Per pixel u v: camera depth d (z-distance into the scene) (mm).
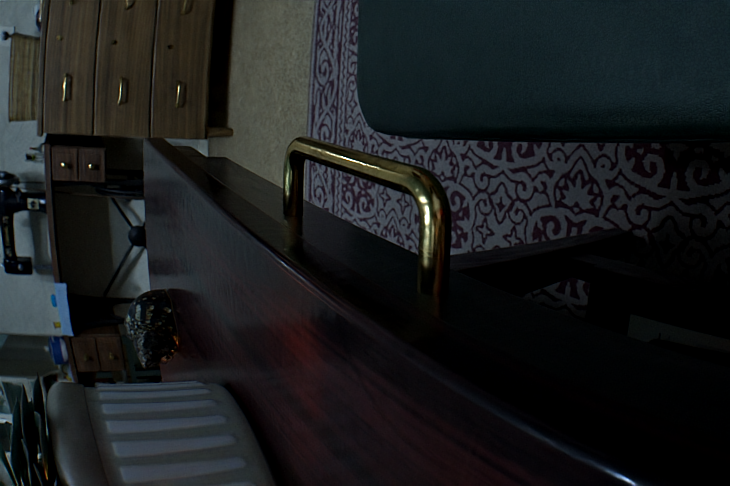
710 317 459
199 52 1980
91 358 1609
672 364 116
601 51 297
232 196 254
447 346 118
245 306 201
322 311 147
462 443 98
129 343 2134
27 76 1614
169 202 324
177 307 317
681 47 259
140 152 2208
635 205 731
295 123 1616
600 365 119
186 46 1947
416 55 426
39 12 1608
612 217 759
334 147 222
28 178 1862
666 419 91
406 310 139
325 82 1462
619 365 119
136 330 312
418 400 111
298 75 1618
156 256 376
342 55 1398
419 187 173
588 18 303
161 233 353
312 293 152
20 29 1849
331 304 143
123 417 170
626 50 284
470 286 178
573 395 95
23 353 3255
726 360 413
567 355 126
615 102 290
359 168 201
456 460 99
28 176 1862
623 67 286
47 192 1571
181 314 308
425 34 417
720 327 449
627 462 71
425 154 1106
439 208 169
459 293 170
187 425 181
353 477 133
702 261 640
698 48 251
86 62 1701
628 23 283
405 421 114
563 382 101
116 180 1834
